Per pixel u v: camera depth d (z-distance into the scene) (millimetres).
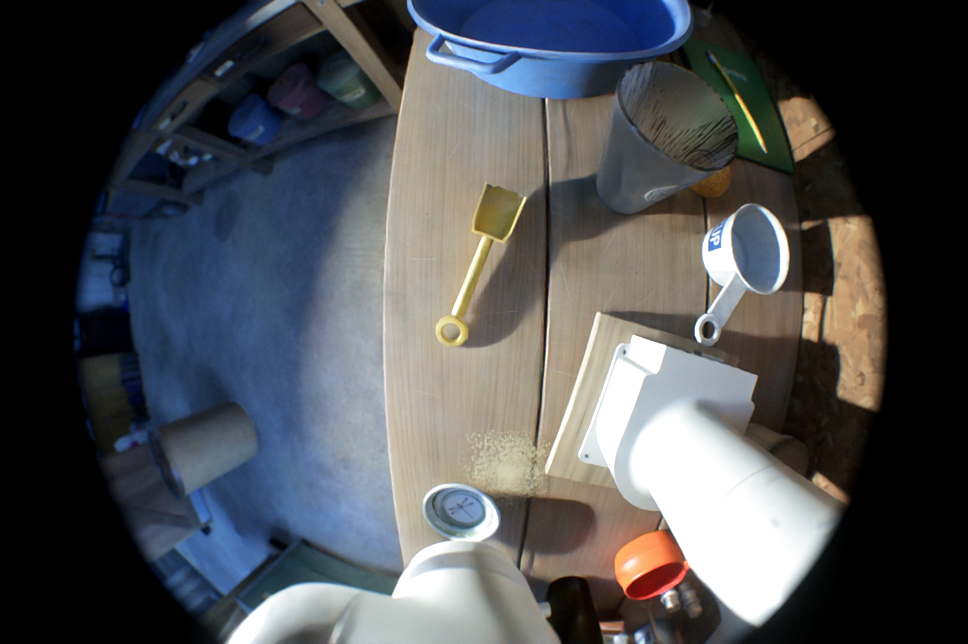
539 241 283
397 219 305
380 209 1137
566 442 280
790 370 237
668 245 259
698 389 183
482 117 277
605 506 297
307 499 1403
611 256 272
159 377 1714
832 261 168
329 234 1191
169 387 1670
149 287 1643
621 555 284
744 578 53
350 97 798
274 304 1287
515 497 315
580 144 263
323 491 1364
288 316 1275
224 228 1331
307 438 1334
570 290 282
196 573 2487
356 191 1149
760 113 195
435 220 298
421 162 294
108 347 1498
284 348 1299
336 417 1279
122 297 1766
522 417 303
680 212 252
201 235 1389
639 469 191
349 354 1227
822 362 189
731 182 233
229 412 1297
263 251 1275
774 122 191
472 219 267
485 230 285
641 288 269
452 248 298
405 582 104
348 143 1134
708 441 135
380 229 1146
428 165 293
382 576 1311
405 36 833
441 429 321
